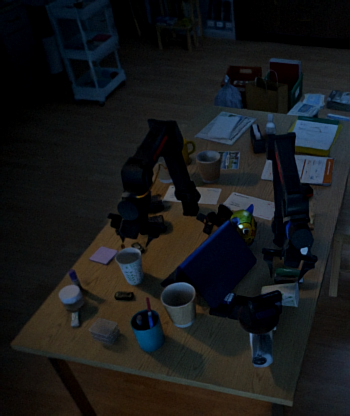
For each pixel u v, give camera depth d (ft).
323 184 6.509
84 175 10.810
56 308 4.820
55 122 12.608
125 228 4.342
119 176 10.810
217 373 4.300
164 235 5.685
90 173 10.875
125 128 12.448
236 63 15.841
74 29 15.120
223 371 4.317
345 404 6.732
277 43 17.305
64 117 12.823
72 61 15.679
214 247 4.938
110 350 4.459
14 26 12.817
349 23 16.111
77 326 4.658
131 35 17.608
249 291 5.046
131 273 4.927
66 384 5.181
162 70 15.286
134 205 4.195
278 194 5.087
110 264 5.303
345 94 13.635
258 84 12.555
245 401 6.735
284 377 4.284
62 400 6.688
